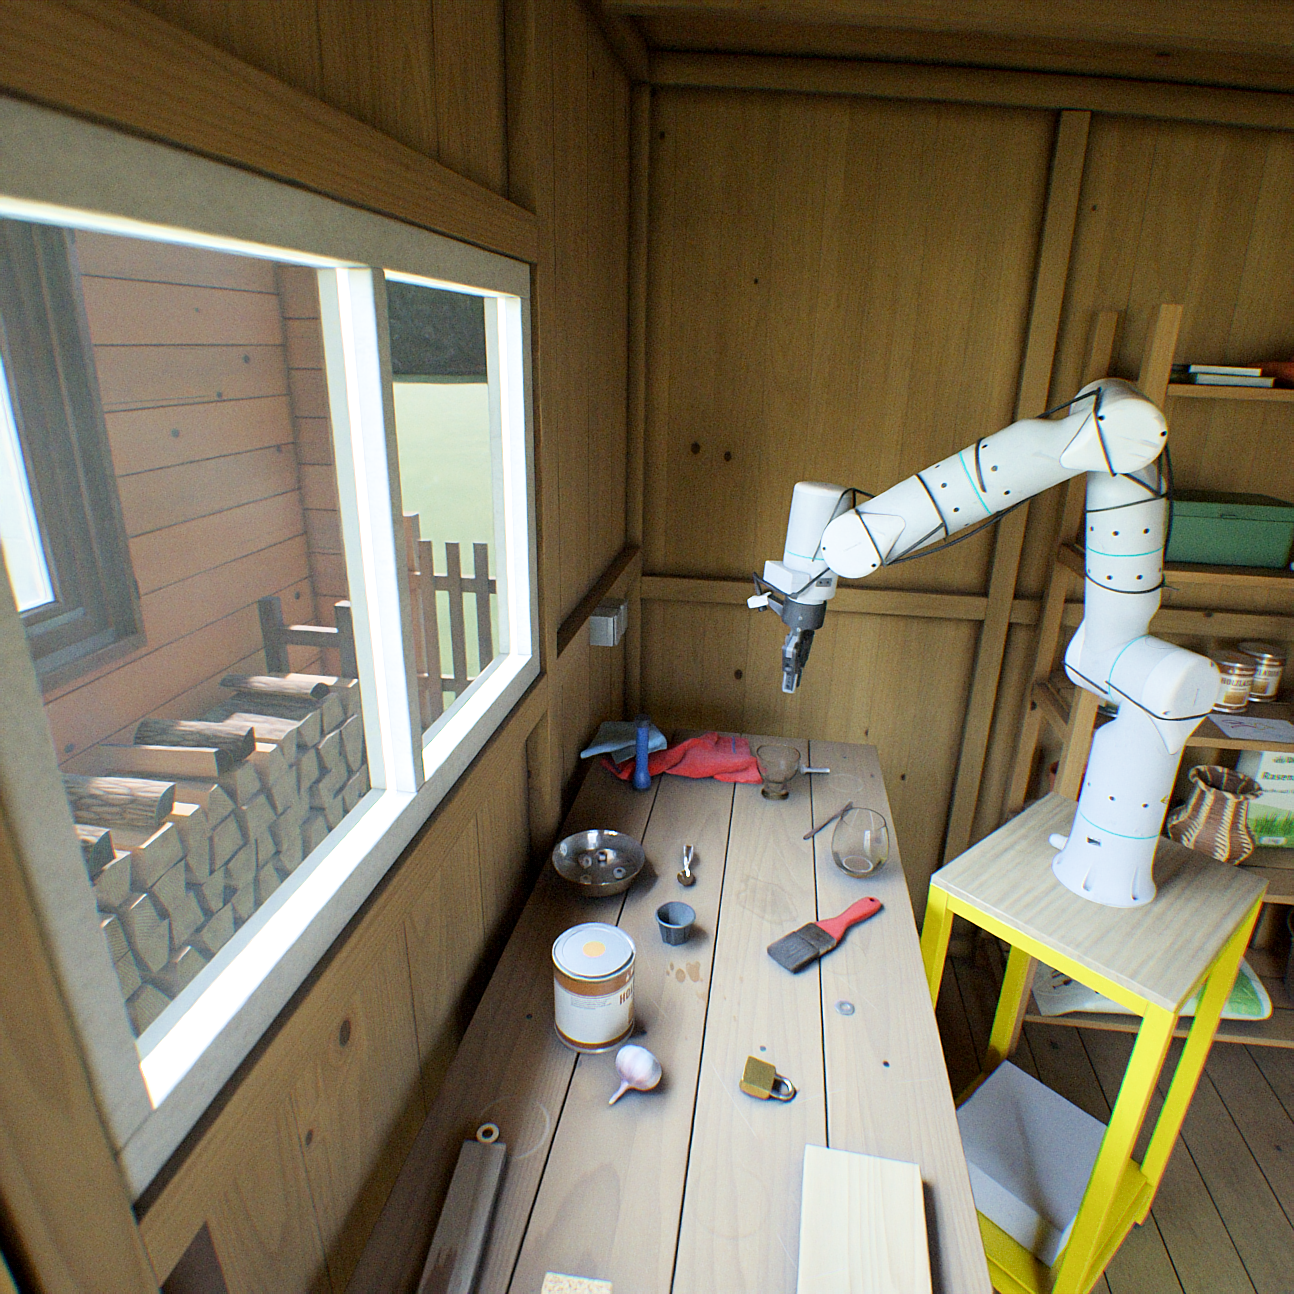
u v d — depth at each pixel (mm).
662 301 1961
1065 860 1350
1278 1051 2063
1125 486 1127
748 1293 726
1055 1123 1592
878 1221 770
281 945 632
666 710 2328
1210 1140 1820
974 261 1826
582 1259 753
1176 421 1869
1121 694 1216
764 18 1317
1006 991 1761
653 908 1249
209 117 459
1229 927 1231
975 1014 2193
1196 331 1800
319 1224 756
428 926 984
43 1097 392
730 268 1913
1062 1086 1968
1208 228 1729
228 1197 614
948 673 2161
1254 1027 1966
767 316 1937
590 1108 911
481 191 876
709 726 2322
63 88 362
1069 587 2036
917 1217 774
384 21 716
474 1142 848
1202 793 1892
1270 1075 1991
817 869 1351
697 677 2279
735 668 2251
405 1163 841
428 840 866
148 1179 485
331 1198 778
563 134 1297
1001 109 1719
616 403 1879
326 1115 760
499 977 1103
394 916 794
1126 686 1207
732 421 2031
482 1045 992
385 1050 886
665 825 1469
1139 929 1227
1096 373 1790
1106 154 1715
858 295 1889
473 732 1014
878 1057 985
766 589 2121
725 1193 818
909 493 1186
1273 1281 1518
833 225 1847
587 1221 788
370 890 764
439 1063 1049
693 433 2057
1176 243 1748
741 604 2186
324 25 626
